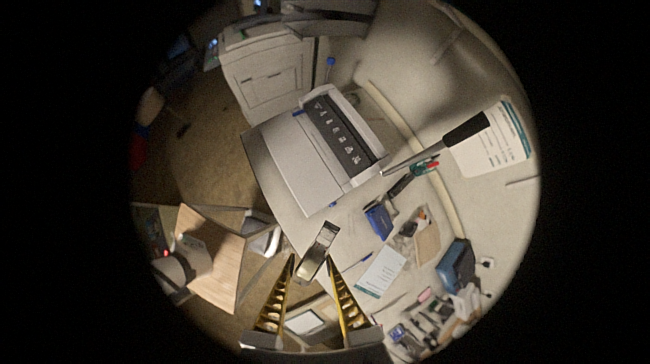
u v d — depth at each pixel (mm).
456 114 334
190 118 1229
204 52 1651
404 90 473
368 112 601
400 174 540
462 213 459
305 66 824
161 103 608
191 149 1143
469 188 393
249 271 972
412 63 365
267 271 1014
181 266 185
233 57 460
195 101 1307
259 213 1046
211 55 419
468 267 365
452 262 395
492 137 244
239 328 680
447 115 368
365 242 439
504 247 247
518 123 144
